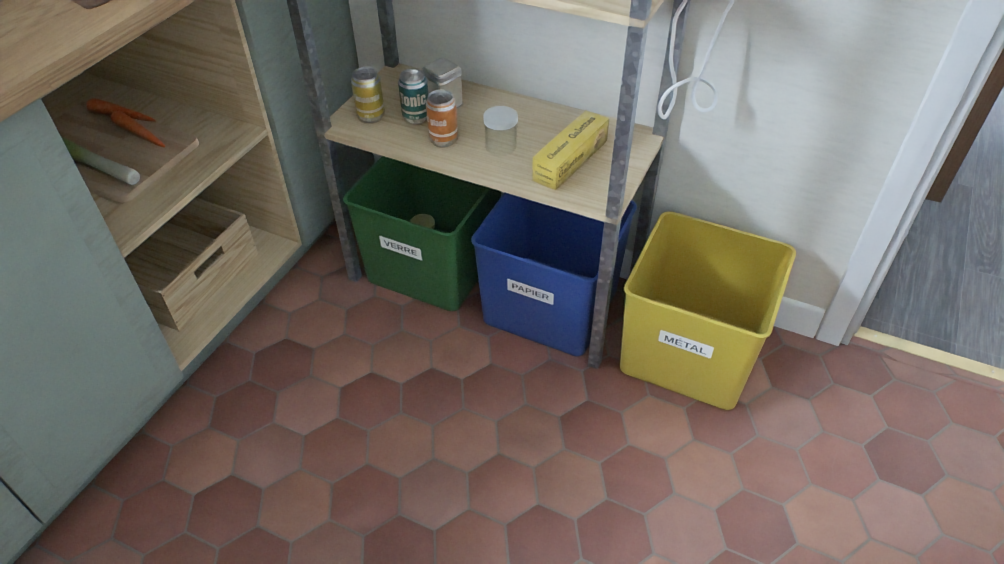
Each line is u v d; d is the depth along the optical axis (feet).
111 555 5.311
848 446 5.810
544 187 5.386
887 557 5.227
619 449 5.819
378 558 5.257
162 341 5.575
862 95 5.033
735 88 5.378
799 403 6.079
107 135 5.836
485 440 5.880
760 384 6.208
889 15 4.652
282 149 6.148
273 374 6.343
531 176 5.472
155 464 5.786
